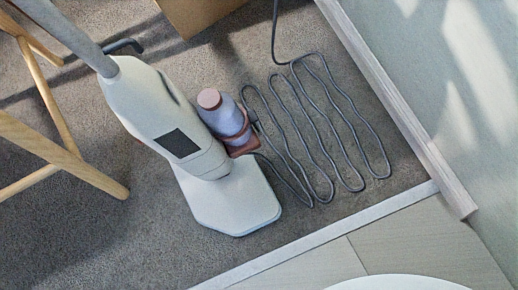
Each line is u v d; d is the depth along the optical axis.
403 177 1.107
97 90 1.313
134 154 1.241
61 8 1.411
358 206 1.107
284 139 1.175
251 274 1.103
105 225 1.200
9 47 1.405
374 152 1.135
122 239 1.183
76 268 1.182
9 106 1.348
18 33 1.180
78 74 1.338
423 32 0.737
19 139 0.877
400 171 1.112
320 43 1.237
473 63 0.634
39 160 1.284
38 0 0.499
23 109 1.337
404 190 1.099
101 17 1.378
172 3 1.166
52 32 0.544
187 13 1.223
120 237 1.185
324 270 1.081
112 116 1.282
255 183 1.126
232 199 1.119
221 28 1.299
